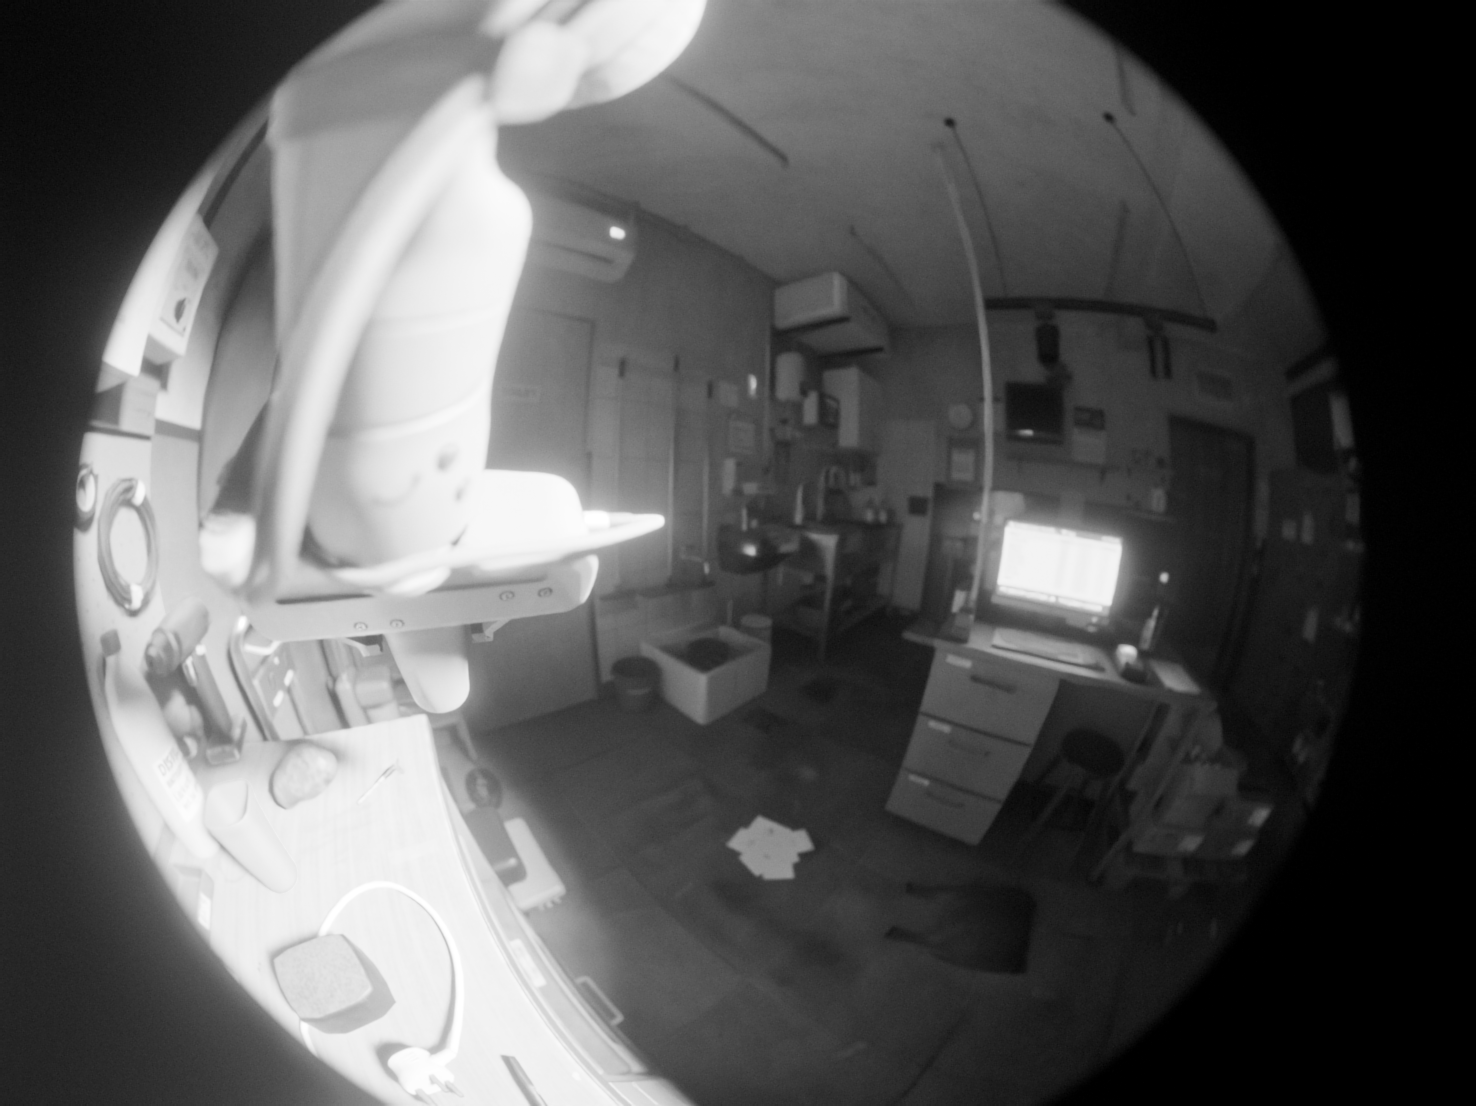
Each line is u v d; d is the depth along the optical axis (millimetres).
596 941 586
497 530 136
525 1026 70
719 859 945
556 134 802
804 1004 410
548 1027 76
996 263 1480
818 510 3205
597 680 1863
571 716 1698
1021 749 740
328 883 96
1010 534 969
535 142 817
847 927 647
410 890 145
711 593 2325
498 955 124
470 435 90
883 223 1465
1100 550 744
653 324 1752
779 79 576
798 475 2904
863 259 1904
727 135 937
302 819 137
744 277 2147
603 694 1901
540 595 179
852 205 1364
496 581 157
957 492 2817
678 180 1268
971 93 371
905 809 1010
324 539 70
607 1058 135
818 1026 335
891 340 3006
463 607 154
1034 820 728
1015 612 1082
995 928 442
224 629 218
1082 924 315
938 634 968
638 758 1448
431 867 180
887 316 2714
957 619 929
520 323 1272
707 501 2157
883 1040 248
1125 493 1682
